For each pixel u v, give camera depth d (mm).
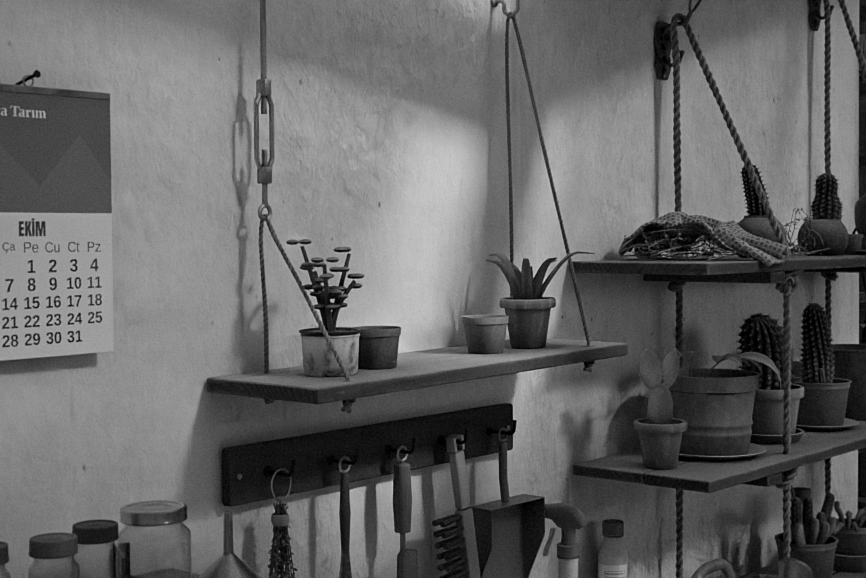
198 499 1637
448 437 1921
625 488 2347
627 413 2348
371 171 1853
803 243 2570
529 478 2138
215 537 1658
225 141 1658
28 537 1460
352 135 1823
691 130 2492
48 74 1470
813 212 2616
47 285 1444
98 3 1516
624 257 2333
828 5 2821
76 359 1502
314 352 1620
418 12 1920
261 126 1701
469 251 2016
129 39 1549
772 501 2756
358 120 1832
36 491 1467
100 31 1519
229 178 1664
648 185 2385
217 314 1654
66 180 1460
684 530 2497
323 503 1797
